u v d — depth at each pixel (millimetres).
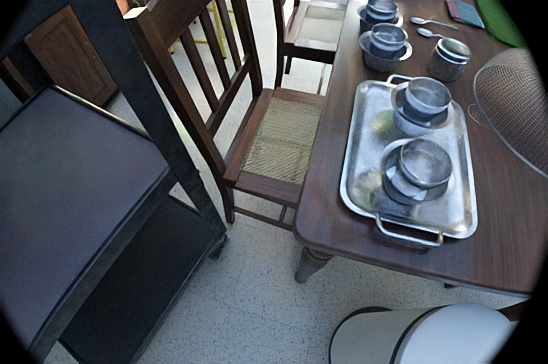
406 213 356
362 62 528
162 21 417
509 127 431
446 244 334
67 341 757
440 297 957
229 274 1048
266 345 913
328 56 1063
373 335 576
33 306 389
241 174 747
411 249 334
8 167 546
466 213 345
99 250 432
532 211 346
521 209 350
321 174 397
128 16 365
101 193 499
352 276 1023
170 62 451
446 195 320
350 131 417
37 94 669
